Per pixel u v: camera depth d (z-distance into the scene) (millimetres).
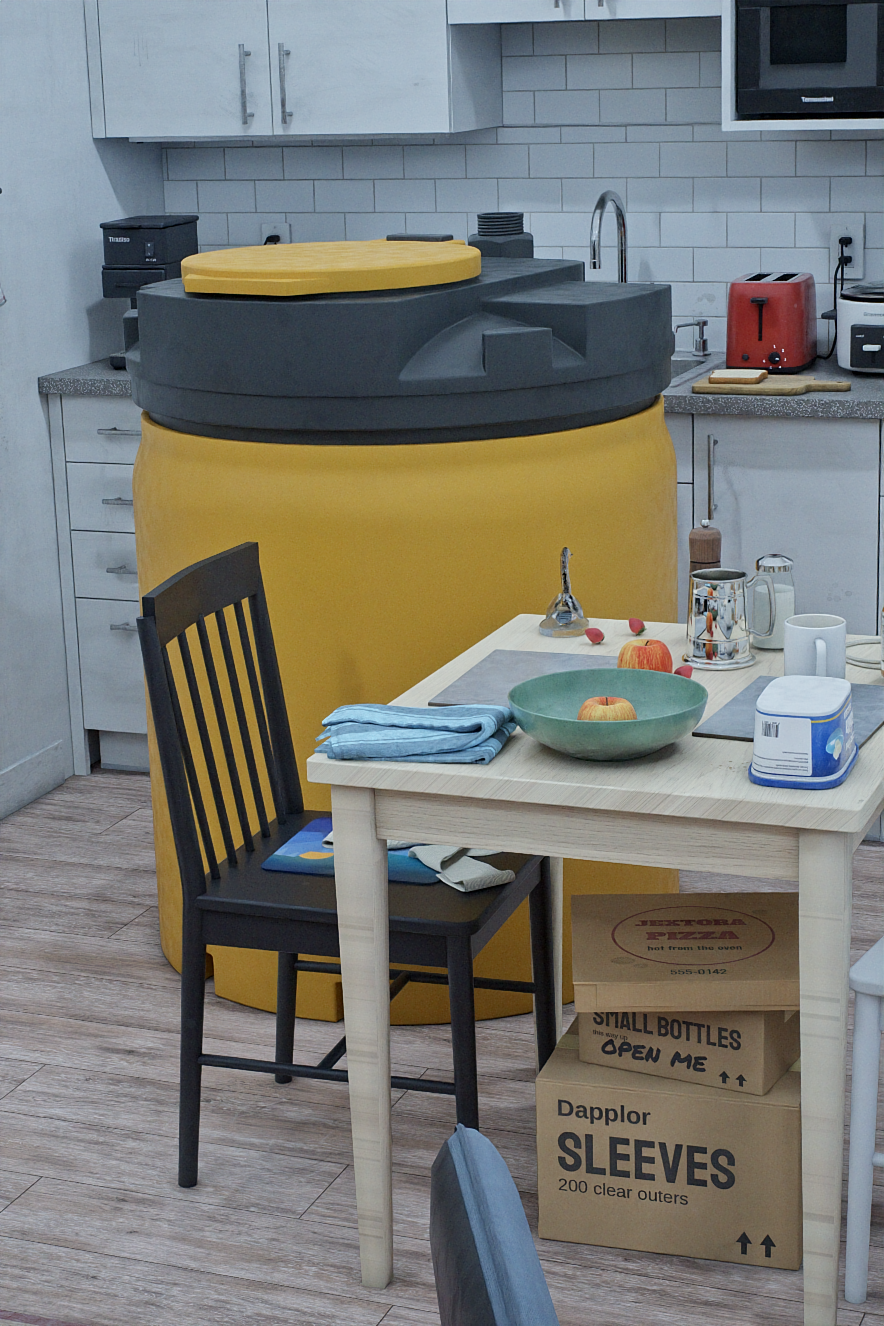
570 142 5340
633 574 4078
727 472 4777
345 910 3105
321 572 3903
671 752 3026
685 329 5349
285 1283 3260
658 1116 3254
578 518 3958
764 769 2883
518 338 3833
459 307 3940
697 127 5228
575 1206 3327
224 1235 3395
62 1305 3221
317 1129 3712
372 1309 3187
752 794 2854
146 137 5416
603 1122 3281
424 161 5476
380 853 3097
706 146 5231
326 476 3880
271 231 5637
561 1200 3331
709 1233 3275
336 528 3878
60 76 5270
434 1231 1445
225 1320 3171
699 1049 3247
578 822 2969
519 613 3940
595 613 4020
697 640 3407
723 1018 3218
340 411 3837
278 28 5183
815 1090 2927
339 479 3875
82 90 5360
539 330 3847
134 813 5238
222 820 3512
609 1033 3309
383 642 3915
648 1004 3170
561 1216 3337
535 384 3863
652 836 2937
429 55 5074
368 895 3086
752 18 4776
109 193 5501
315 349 3813
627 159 5302
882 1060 3893
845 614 4760
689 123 5228
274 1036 4058
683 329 5350
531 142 5373
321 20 5142
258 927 3394
